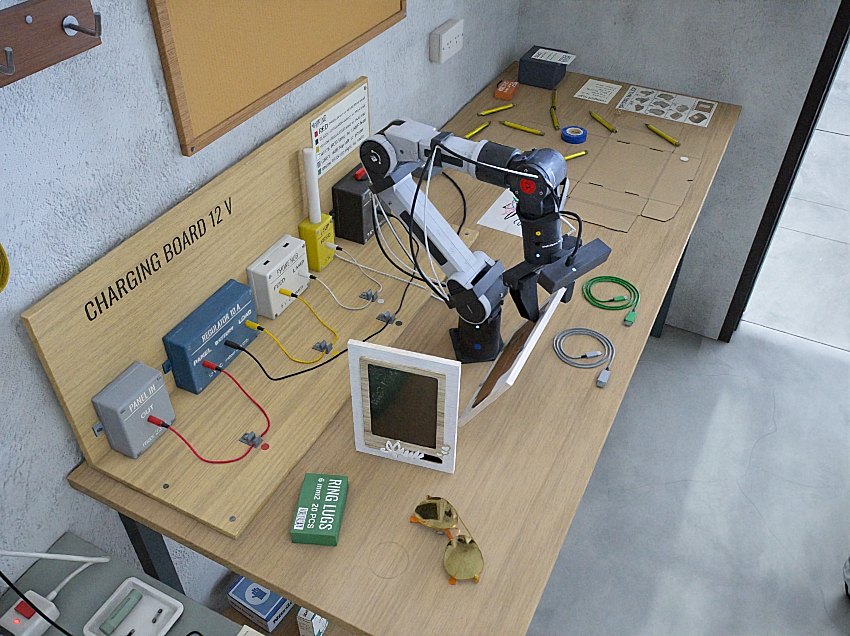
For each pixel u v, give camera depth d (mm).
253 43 1171
